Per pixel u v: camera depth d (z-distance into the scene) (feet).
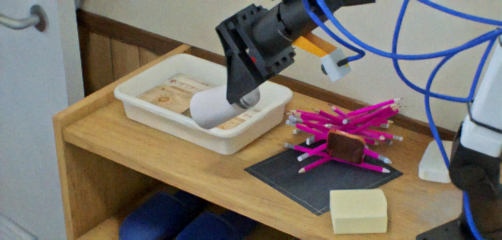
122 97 6.866
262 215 6.146
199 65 7.220
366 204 5.976
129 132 6.853
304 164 6.494
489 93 5.489
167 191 7.680
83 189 7.193
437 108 6.629
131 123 6.940
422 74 6.602
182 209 7.274
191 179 6.409
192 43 7.623
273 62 5.674
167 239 7.201
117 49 8.091
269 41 5.619
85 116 7.033
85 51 8.308
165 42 7.738
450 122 6.611
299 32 5.551
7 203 8.813
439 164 6.340
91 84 8.407
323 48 5.562
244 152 6.628
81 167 7.126
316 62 7.043
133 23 7.892
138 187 7.589
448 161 5.788
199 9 7.467
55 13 7.426
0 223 9.115
